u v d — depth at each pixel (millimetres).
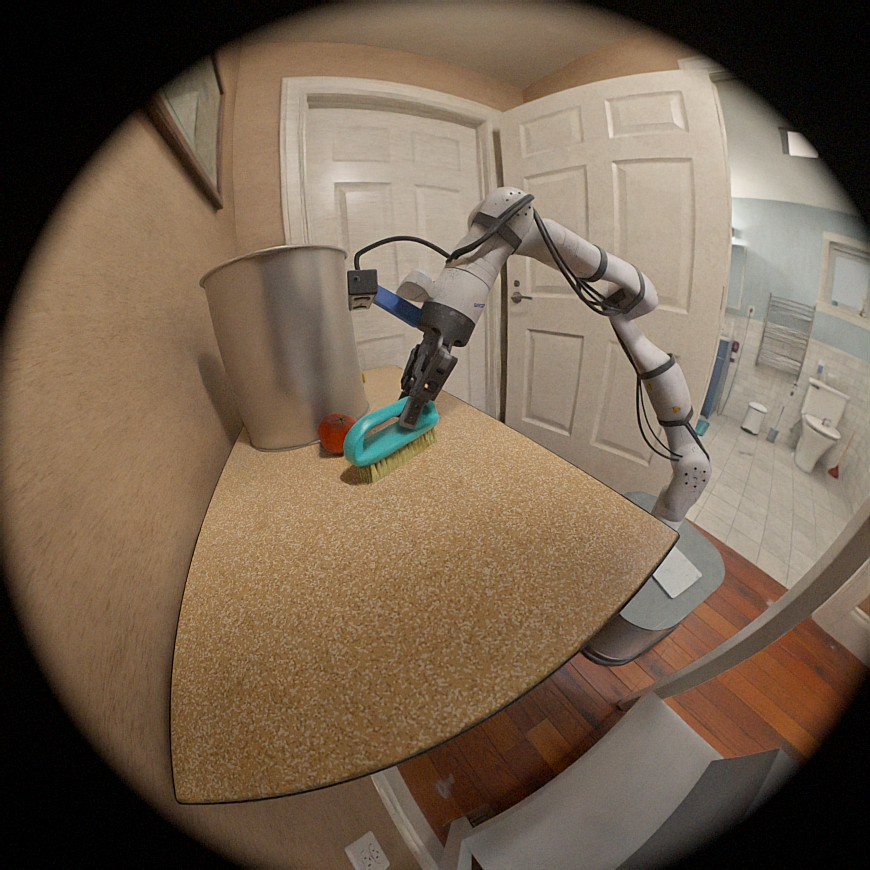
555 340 1205
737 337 1751
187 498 261
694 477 463
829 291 724
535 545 226
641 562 194
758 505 1013
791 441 1475
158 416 226
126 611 98
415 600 187
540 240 302
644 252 723
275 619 163
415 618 174
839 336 762
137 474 169
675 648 580
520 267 1142
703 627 604
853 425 809
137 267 158
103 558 95
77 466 88
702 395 854
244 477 338
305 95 407
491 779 369
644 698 363
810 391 1123
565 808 201
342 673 134
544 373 1331
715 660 242
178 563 197
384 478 326
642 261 748
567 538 229
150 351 212
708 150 318
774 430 1522
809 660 283
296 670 131
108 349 130
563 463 333
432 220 1071
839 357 820
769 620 171
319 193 768
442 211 1065
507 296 1378
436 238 1130
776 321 1313
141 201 120
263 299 283
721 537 911
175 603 165
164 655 115
